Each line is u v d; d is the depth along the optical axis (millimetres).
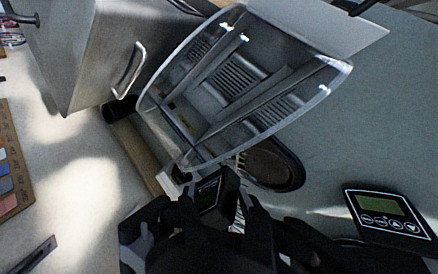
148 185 503
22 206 359
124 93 221
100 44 153
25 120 503
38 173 421
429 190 207
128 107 536
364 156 240
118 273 353
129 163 543
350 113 243
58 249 342
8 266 302
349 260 74
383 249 226
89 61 162
